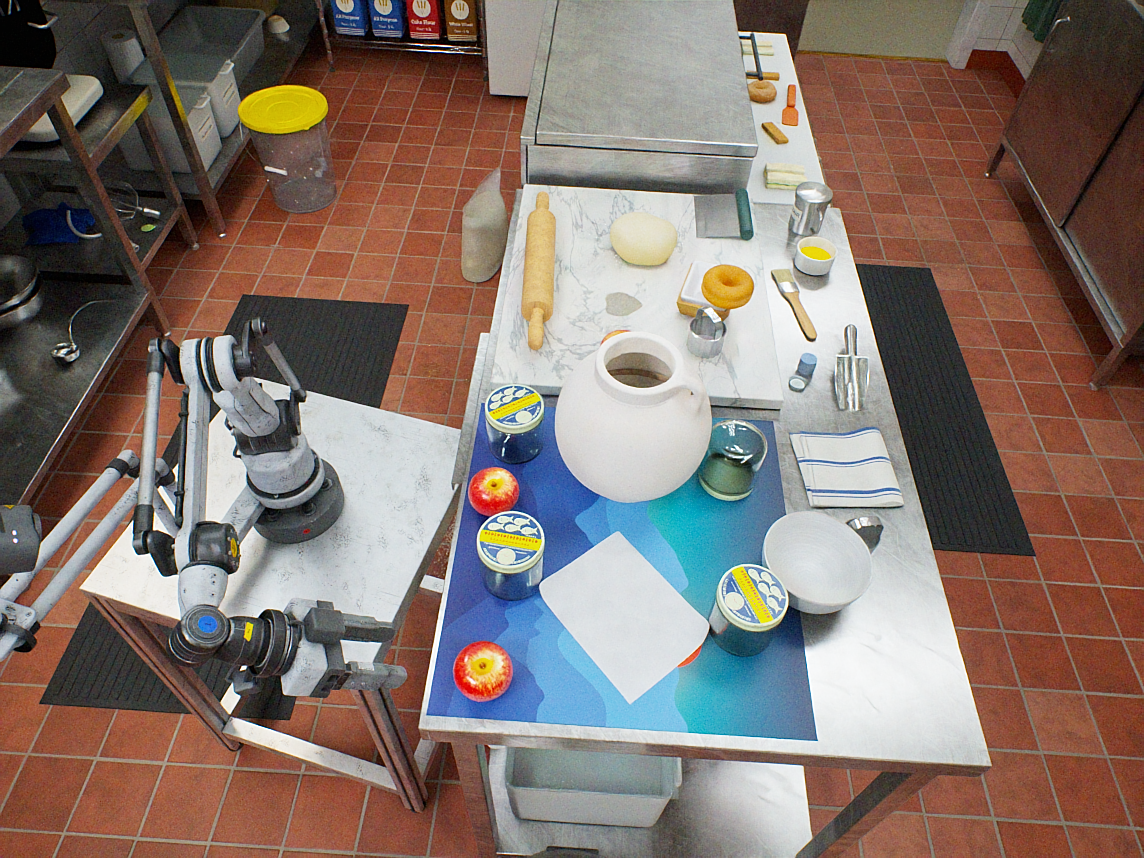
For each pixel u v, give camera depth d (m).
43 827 1.722
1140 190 2.542
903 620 1.114
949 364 2.745
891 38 4.412
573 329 1.437
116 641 1.995
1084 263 2.808
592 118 1.716
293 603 0.867
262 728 1.733
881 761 0.996
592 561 1.155
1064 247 2.886
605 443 1.067
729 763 1.663
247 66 3.470
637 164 1.715
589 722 1.005
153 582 1.271
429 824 1.752
